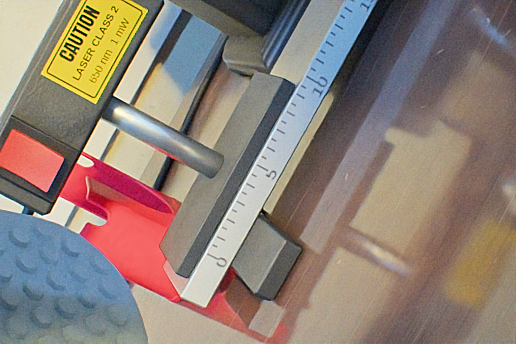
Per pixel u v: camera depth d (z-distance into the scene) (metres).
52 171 0.378
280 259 0.383
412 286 0.296
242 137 0.421
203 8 0.542
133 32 0.388
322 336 0.335
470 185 0.294
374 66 0.413
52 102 0.384
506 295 0.248
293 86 0.412
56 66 0.381
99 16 0.382
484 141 0.299
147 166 0.720
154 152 0.722
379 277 0.319
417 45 0.382
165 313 0.508
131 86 0.728
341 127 0.414
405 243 0.314
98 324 0.104
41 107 0.383
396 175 0.345
